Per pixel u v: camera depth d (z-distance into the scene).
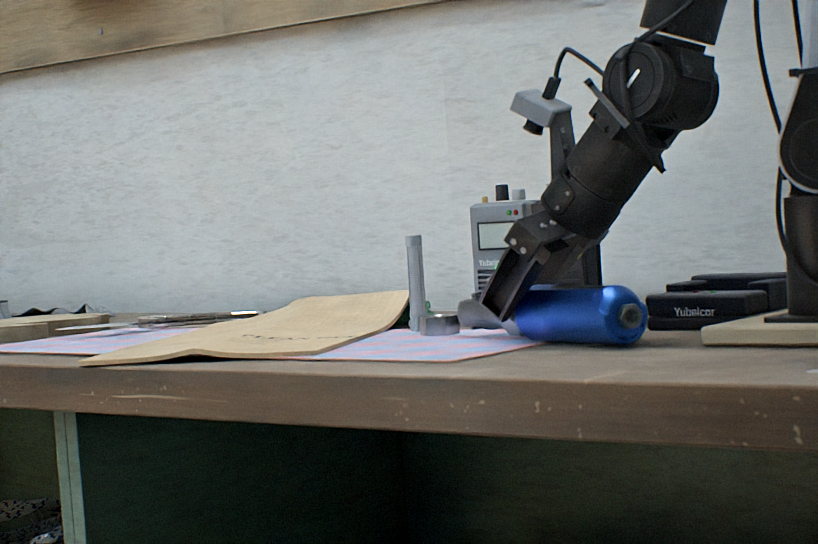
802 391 0.991
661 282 1.624
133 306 2.135
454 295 1.793
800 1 1.506
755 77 1.541
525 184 1.721
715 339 1.231
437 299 1.808
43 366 1.466
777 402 1.003
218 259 2.026
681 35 1.244
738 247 1.566
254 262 1.986
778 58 1.524
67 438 1.500
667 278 1.619
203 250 2.042
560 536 1.683
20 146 2.264
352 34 1.859
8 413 2.270
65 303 2.225
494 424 1.144
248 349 1.407
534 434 1.123
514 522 1.720
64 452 1.504
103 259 2.167
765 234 1.547
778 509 1.520
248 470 1.643
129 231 2.129
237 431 1.633
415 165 1.814
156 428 1.558
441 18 1.776
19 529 2.078
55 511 1.985
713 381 1.038
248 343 1.449
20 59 2.219
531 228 1.278
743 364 1.115
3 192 2.296
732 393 1.022
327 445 1.725
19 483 2.267
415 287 1.516
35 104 2.236
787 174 1.207
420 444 1.794
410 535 1.814
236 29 1.950
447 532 1.779
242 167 1.988
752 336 1.211
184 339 1.557
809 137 1.199
